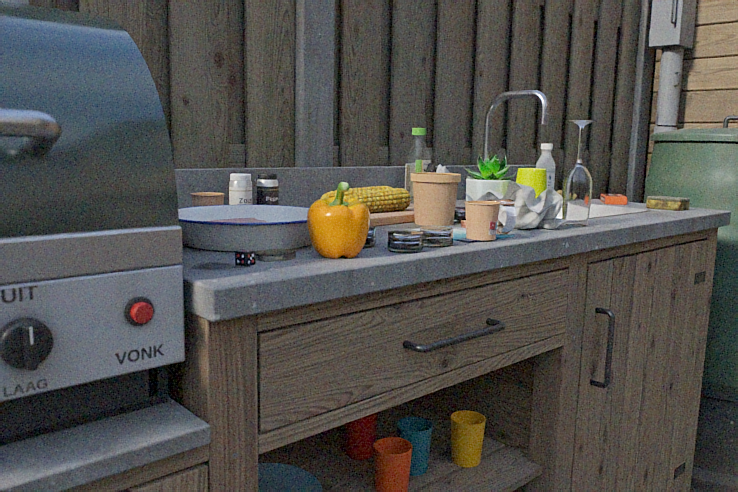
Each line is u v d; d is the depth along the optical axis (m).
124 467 0.674
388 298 0.936
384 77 1.793
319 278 0.812
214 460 0.772
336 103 1.691
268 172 1.451
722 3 2.525
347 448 1.376
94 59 0.720
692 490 2.075
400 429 1.298
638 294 1.488
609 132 2.608
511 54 2.128
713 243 1.769
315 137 1.588
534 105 2.289
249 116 1.486
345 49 1.648
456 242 1.082
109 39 0.759
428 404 1.625
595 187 2.589
